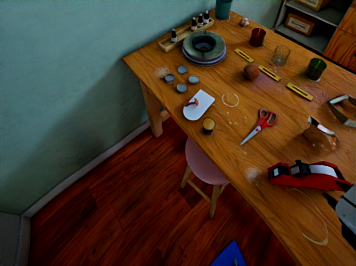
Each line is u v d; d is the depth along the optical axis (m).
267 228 1.312
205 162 1.025
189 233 1.302
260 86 1.012
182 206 1.402
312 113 0.896
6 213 1.276
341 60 2.082
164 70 1.110
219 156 0.790
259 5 2.021
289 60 1.125
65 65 1.009
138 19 1.148
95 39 1.040
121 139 1.660
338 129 0.840
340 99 0.901
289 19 2.470
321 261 0.613
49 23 0.863
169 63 1.145
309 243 0.627
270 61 1.125
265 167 0.753
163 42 1.245
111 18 1.037
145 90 1.317
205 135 0.851
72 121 1.226
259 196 0.690
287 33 2.469
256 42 1.183
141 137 1.765
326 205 0.677
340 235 0.644
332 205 0.509
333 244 0.632
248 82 1.031
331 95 0.955
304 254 0.615
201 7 1.456
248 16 1.993
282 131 0.847
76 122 1.251
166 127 1.817
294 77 1.041
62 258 1.292
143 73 1.102
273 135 0.838
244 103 0.948
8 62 0.834
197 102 0.907
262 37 1.157
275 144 0.811
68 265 1.274
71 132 1.267
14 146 1.056
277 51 1.177
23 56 0.861
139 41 1.238
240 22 1.348
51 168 1.316
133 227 1.334
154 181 1.522
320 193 0.695
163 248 1.266
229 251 1.241
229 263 1.218
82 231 1.342
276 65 1.103
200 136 0.849
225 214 1.360
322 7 2.198
